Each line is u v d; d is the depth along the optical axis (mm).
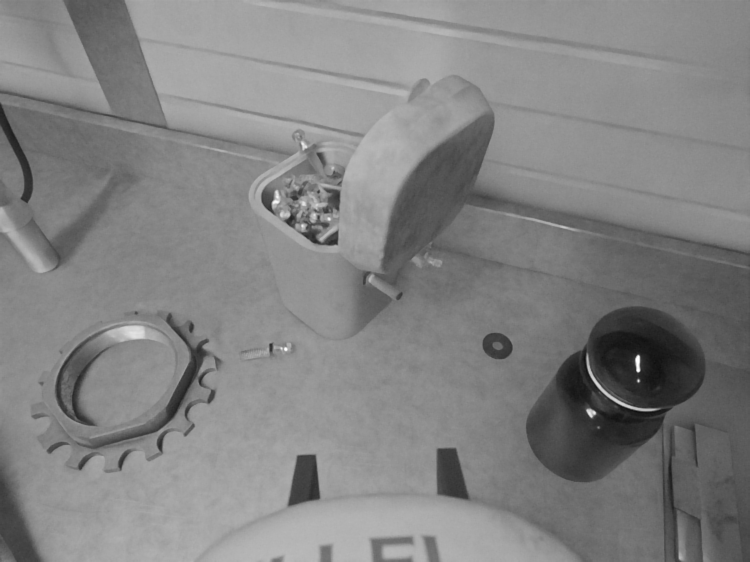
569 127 357
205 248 459
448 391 373
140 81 445
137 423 330
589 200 398
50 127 503
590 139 359
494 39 328
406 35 342
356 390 373
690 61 302
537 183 400
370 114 399
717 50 293
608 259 411
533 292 433
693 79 309
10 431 349
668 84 315
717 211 372
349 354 392
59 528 311
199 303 420
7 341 394
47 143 524
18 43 457
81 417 356
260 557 68
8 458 337
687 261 389
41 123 502
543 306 424
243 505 321
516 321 414
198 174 488
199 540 308
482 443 349
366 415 361
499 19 317
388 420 358
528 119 362
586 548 309
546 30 313
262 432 351
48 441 338
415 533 67
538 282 440
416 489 329
